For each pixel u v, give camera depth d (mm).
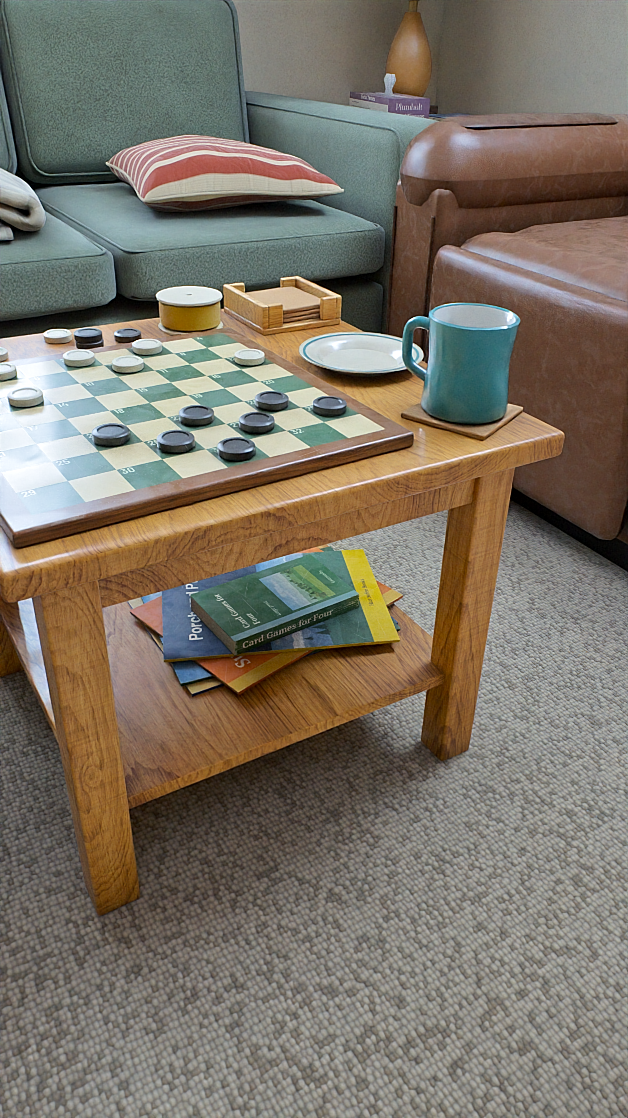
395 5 2443
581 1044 749
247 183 1609
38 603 654
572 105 2216
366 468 735
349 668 975
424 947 824
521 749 1055
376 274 1811
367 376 923
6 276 1373
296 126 1933
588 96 2167
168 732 879
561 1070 730
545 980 799
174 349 944
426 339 1588
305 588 1046
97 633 678
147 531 634
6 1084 708
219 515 658
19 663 1145
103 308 1574
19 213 1409
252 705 918
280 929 836
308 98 2439
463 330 759
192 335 988
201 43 1949
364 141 1733
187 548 647
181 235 1528
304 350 951
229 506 670
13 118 1840
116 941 820
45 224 1512
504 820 959
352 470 731
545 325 1303
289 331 1055
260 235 1591
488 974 802
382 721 1090
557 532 1516
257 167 1611
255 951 815
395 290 1668
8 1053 729
